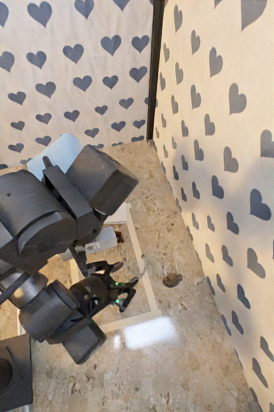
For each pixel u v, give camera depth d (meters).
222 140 0.379
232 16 0.289
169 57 0.509
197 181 0.520
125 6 0.472
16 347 0.516
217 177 0.425
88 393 0.497
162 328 0.556
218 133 0.386
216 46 0.335
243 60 0.288
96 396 0.495
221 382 0.505
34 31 0.470
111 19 0.486
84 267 0.324
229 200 0.402
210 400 0.490
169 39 0.487
